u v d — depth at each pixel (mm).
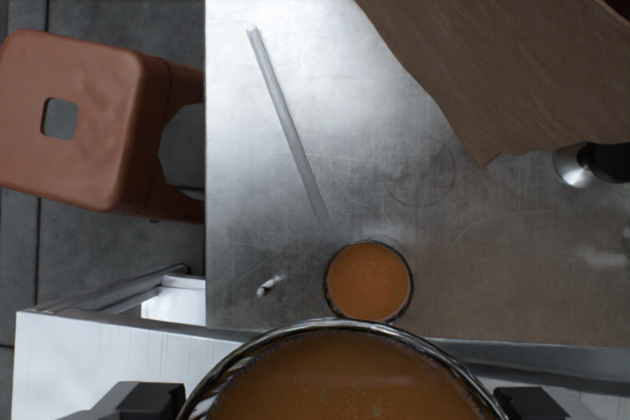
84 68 781
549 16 151
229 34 509
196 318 954
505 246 468
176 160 1110
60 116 1157
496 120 284
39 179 801
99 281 1154
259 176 508
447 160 475
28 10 1162
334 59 491
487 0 185
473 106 303
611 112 158
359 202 491
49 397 658
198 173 1102
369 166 488
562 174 448
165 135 1113
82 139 787
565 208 458
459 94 328
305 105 497
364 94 487
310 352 112
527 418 100
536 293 465
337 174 494
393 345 110
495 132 319
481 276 473
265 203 508
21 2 1165
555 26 152
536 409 102
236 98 510
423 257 482
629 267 450
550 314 463
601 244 453
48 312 670
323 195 497
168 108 841
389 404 108
